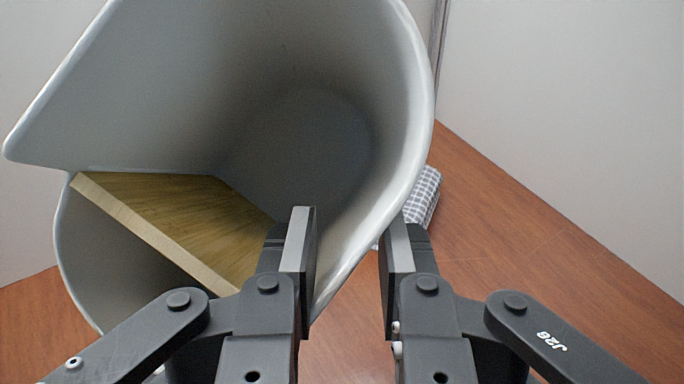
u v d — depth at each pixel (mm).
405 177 128
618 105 593
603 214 677
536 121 716
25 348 596
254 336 85
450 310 99
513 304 99
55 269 683
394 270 113
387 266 117
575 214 722
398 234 129
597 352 89
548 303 631
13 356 589
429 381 76
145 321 96
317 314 126
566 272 667
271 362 79
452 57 821
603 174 651
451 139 885
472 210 754
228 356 81
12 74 512
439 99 898
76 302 197
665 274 630
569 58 626
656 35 523
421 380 76
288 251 121
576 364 86
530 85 699
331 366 573
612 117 606
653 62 537
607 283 653
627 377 83
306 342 596
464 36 776
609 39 570
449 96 869
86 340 602
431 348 83
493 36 723
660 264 631
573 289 646
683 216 578
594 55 594
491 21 715
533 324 95
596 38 583
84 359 86
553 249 696
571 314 619
